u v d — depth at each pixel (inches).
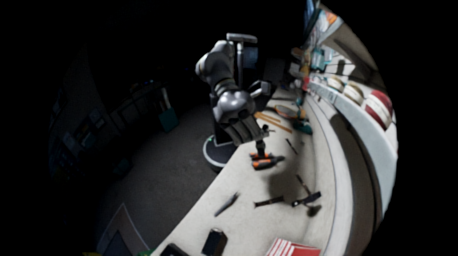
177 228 8.51
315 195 6.29
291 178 12.50
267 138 18.62
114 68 50.93
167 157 57.19
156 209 34.92
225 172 14.13
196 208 10.62
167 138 69.59
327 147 10.51
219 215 10.05
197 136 69.13
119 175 41.75
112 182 39.49
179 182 46.18
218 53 6.32
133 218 27.86
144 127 85.53
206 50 149.35
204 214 10.12
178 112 98.36
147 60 106.38
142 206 34.32
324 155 10.96
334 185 5.90
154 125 85.26
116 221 21.28
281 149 16.57
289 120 23.76
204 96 128.16
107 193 31.82
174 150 61.01
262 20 46.43
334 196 5.01
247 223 9.12
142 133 78.06
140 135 76.14
